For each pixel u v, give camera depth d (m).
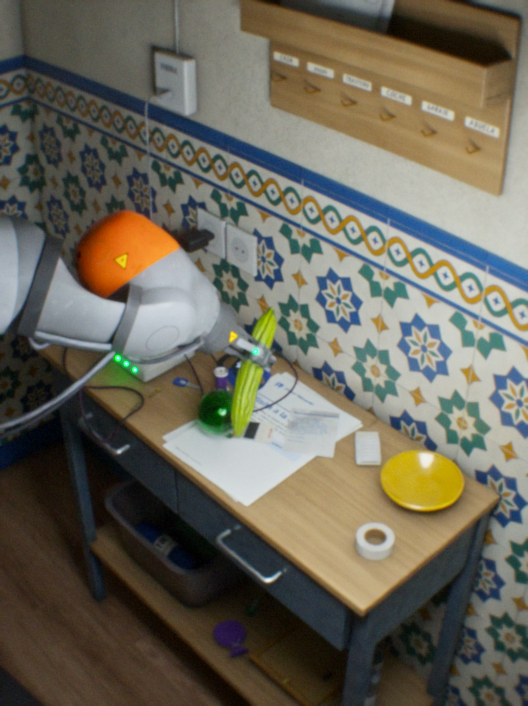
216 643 1.946
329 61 1.405
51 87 2.140
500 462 1.480
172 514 2.207
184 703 2.060
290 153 1.587
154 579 2.098
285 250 1.703
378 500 1.485
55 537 2.502
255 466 1.554
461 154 1.281
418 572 1.425
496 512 1.531
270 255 1.744
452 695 1.837
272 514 1.462
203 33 1.634
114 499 2.103
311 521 1.449
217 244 1.847
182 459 1.569
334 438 1.610
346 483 1.520
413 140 1.341
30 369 2.655
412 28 1.253
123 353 1.086
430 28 1.228
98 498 2.632
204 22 1.619
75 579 2.377
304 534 1.426
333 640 1.421
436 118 1.289
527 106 1.176
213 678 2.121
